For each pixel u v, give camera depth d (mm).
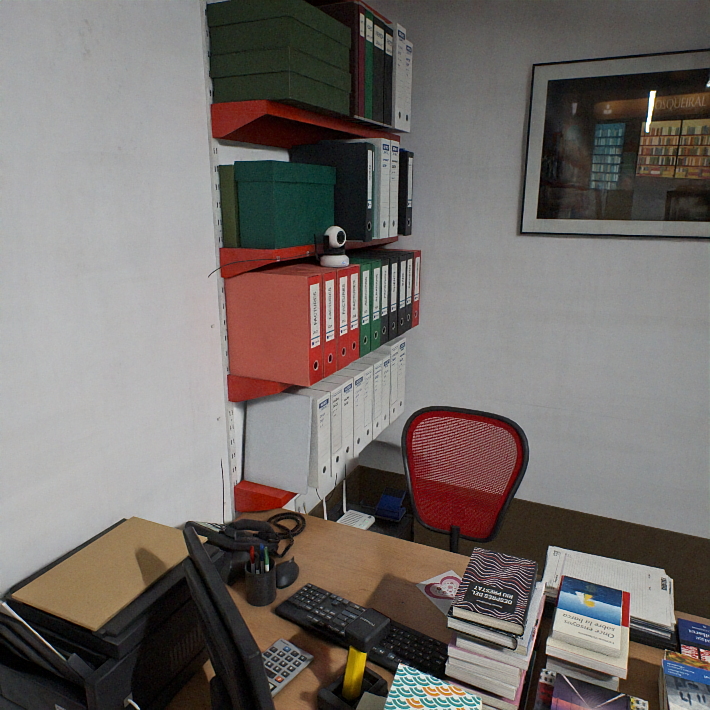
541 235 2277
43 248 1212
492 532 2057
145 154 1431
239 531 1578
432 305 2539
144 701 1135
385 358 2315
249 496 1897
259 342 1740
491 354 2479
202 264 1669
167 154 1497
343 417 2017
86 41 1247
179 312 1606
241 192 1657
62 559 1271
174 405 1631
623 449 2342
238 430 1928
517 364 2442
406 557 1709
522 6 2114
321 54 1624
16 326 1177
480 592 1160
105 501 1443
